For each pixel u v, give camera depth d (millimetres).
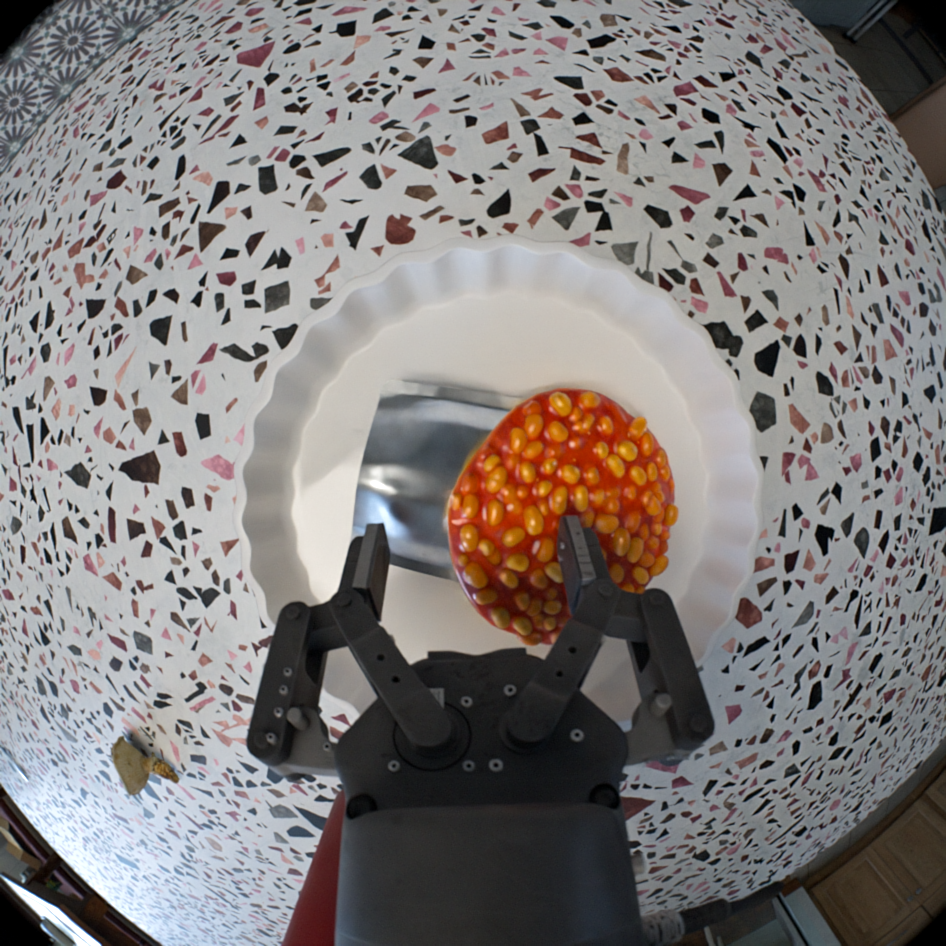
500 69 205
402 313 214
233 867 273
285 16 193
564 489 193
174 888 287
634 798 258
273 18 192
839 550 240
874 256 217
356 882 59
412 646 235
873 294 221
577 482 198
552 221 219
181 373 225
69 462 230
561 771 93
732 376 188
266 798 258
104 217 211
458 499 184
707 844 269
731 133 209
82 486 232
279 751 95
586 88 207
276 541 215
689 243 220
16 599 243
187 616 241
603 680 237
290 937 118
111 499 233
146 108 199
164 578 239
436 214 218
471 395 208
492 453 187
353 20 197
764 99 204
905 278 218
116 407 227
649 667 125
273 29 195
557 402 189
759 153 211
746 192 215
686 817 263
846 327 224
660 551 222
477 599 190
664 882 275
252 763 254
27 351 220
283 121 208
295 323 224
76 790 270
